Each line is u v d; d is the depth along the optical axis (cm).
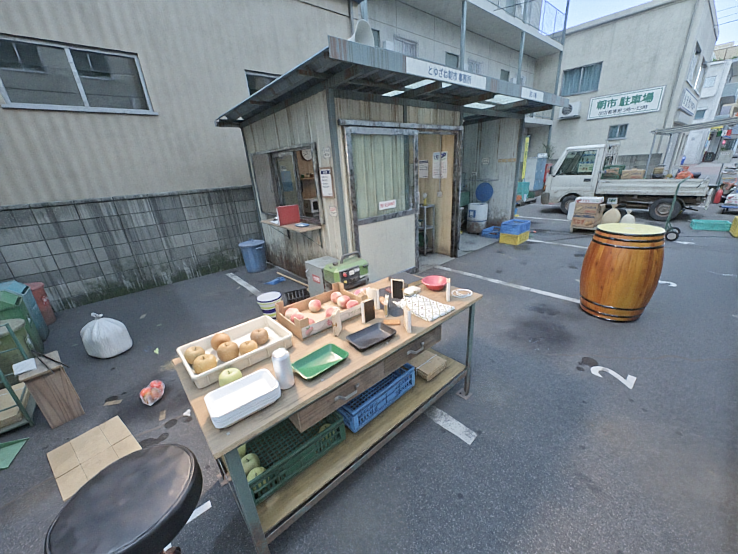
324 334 155.0
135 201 431.8
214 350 145.4
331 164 335.9
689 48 1114.4
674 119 1218.6
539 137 1558.3
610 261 281.5
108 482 90.0
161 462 95.3
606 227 294.9
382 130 353.7
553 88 1455.3
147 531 77.6
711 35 1366.3
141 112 465.8
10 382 255.9
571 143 1464.1
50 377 204.3
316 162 351.4
